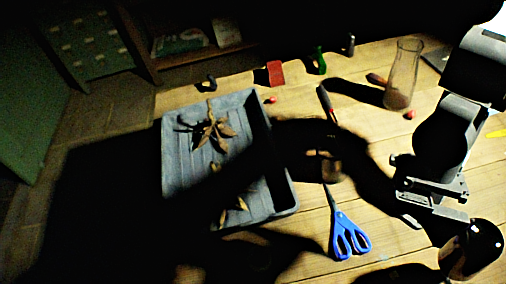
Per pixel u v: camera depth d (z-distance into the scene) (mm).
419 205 359
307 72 1024
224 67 2531
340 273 591
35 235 1736
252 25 2576
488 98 311
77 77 2500
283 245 649
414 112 798
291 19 2478
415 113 799
